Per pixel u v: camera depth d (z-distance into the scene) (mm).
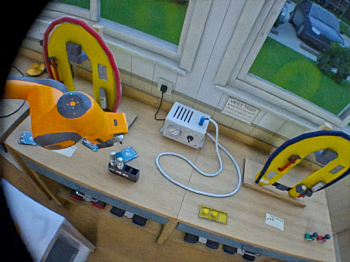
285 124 1082
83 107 379
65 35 612
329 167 827
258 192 1032
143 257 1371
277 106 1044
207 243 1353
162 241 1342
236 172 1068
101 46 616
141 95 1126
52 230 649
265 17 750
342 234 1926
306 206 1083
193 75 980
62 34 610
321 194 1187
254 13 707
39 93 386
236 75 972
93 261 1233
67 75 754
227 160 1100
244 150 1199
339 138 701
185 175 947
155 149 983
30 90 372
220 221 847
